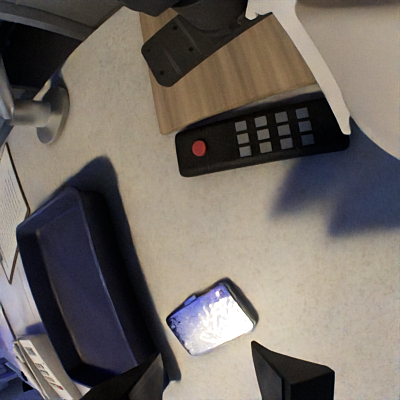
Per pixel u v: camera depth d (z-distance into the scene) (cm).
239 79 23.2
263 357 12.6
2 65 23.1
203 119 26.2
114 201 33.4
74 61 36.3
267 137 21.5
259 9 5.3
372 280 19.9
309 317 23.1
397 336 18.5
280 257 24.1
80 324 41.1
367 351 20.1
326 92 6.5
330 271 21.9
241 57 22.8
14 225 50.8
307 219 22.6
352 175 20.3
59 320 42.9
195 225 28.0
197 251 28.2
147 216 31.0
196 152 24.4
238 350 27.0
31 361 50.0
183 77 26.0
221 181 26.2
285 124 20.7
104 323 37.3
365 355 20.2
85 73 34.9
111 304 28.6
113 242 32.6
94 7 146.8
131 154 31.3
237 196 25.6
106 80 32.6
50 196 41.4
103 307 36.8
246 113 24.2
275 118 21.1
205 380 29.7
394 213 18.6
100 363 40.2
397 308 18.6
